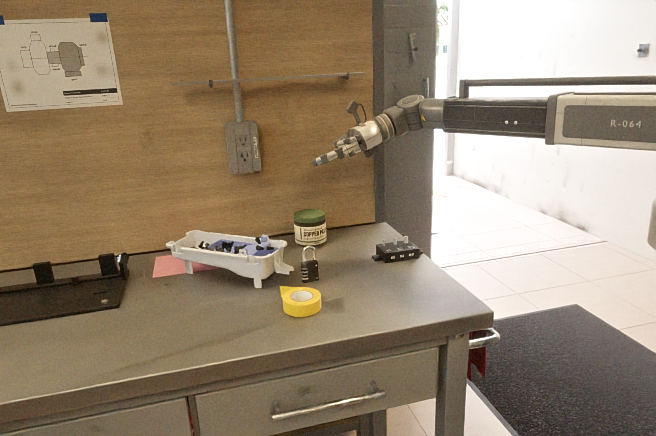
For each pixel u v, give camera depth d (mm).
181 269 1128
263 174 1260
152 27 1096
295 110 1233
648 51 3023
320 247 1222
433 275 1041
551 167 3994
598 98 807
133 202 1197
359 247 1211
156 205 1213
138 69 1114
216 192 1242
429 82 2798
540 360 2211
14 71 1052
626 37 3162
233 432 858
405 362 911
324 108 1250
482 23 4676
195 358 788
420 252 1149
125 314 938
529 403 1948
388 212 2976
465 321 878
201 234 1153
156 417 810
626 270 3060
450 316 877
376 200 1358
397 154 2879
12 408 710
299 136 1255
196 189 1227
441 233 3824
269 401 859
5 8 1016
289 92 1216
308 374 863
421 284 1003
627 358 2197
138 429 808
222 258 1032
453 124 1018
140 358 795
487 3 4561
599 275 3010
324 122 1261
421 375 930
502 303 2734
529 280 2988
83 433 785
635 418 1845
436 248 3538
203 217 1253
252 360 789
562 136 862
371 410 924
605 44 3328
